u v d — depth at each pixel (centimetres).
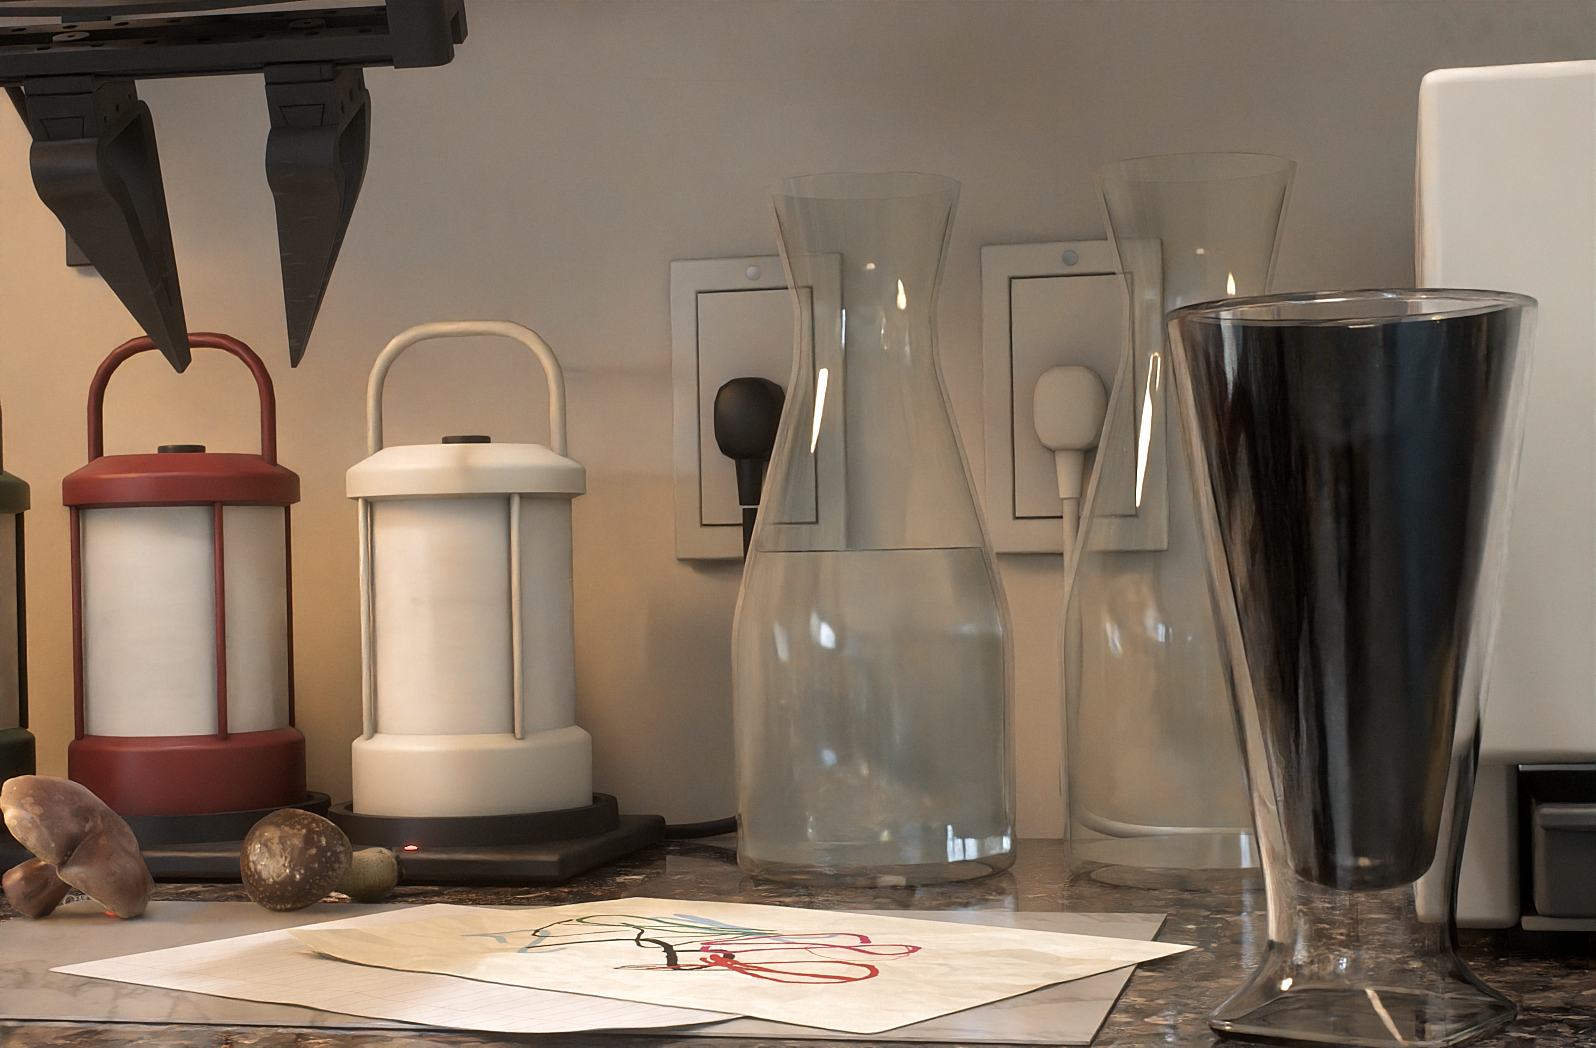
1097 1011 60.3
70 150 69.6
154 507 92.1
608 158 101.6
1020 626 97.8
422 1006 62.5
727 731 100.5
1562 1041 56.1
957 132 98.4
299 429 104.7
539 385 102.3
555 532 91.6
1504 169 64.5
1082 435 94.1
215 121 105.5
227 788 92.2
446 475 88.9
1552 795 79.0
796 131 99.8
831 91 99.5
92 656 93.4
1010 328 97.0
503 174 102.6
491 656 89.7
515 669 89.6
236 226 105.3
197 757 91.7
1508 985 63.3
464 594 89.5
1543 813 63.8
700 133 100.7
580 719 102.0
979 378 98.2
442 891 85.3
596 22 101.7
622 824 94.1
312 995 64.1
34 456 107.5
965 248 98.3
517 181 102.5
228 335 95.4
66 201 70.2
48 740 107.4
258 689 93.8
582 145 101.9
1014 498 97.0
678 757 101.0
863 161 99.2
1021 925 74.1
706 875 88.1
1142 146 96.7
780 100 100.0
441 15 68.5
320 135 69.2
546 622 91.0
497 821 88.2
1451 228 64.8
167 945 73.7
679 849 95.9
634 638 101.4
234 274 105.4
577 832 89.8
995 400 97.1
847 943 70.7
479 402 102.9
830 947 70.0
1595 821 63.5
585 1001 62.7
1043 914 76.2
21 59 69.2
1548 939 68.1
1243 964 67.3
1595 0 92.9
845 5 99.4
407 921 77.2
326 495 104.4
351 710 104.2
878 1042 57.7
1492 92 64.6
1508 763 64.9
